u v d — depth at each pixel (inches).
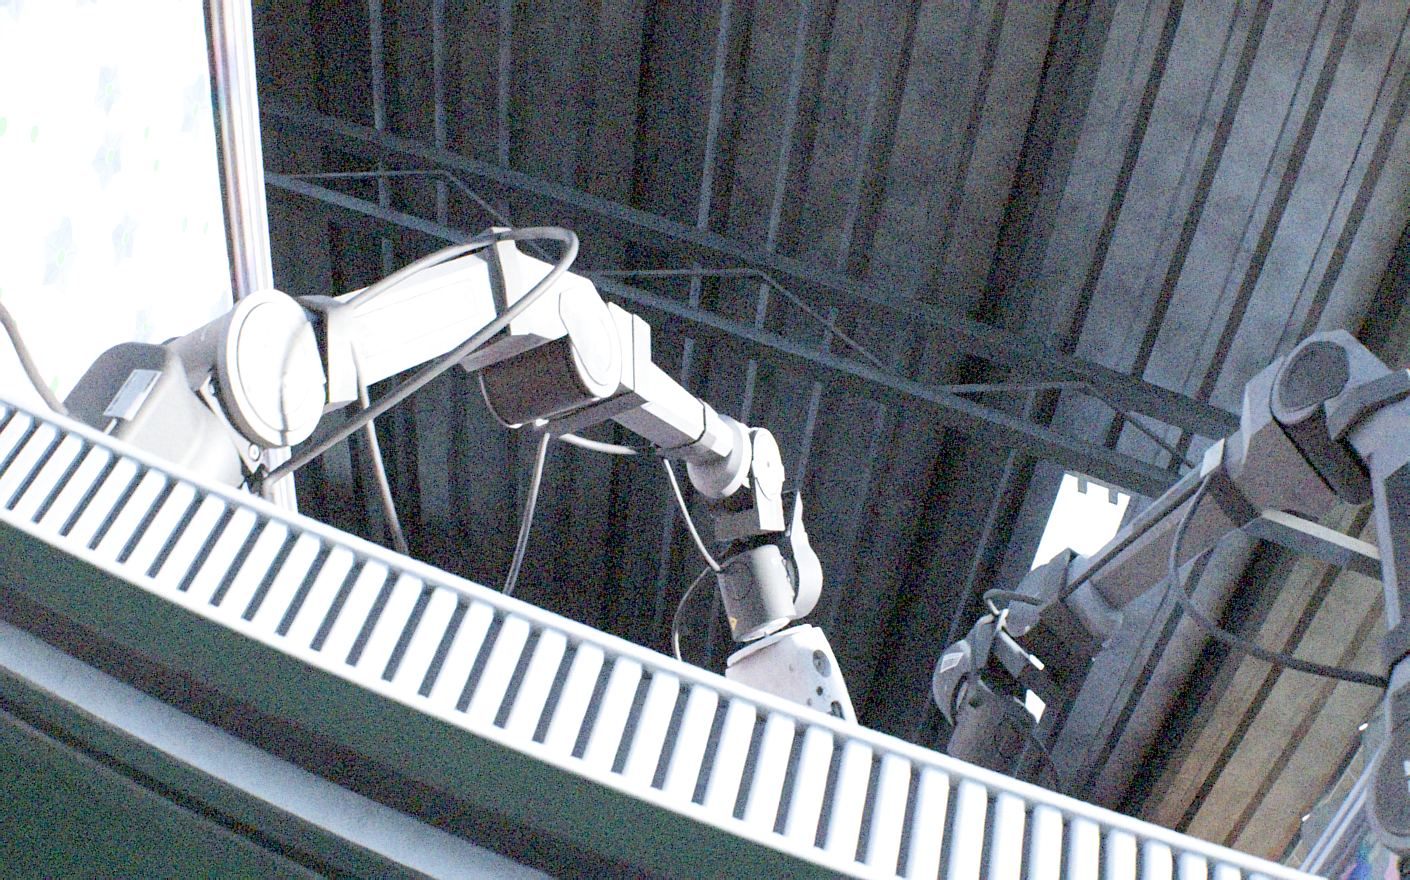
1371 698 134.59
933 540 141.37
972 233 116.19
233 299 50.43
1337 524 121.59
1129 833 14.04
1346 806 48.96
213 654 14.77
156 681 16.04
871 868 13.42
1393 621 22.66
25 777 21.13
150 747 14.97
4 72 32.87
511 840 15.34
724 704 14.85
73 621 16.05
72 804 20.98
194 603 14.46
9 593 16.28
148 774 15.35
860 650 154.33
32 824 22.25
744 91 115.06
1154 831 14.04
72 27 35.59
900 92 110.63
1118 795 155.88
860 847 13.72
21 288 36.10
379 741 14.61
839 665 157.64
